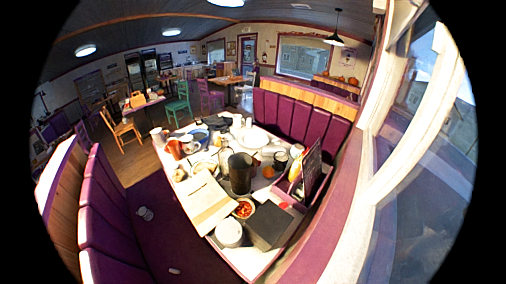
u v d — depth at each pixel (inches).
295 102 46.20
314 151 20.68
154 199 30.51
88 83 103.14
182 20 110.57
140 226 23.12
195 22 128.16
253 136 38.90
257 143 36.28
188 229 25.86
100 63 107.11
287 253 15.09
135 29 85.93
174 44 195.49
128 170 56.44
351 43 80.32
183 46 211.38
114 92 106.76
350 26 59.76
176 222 26.67
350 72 94.83
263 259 14.53
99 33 50.70
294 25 106.37
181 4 63.56
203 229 16.91
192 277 16.99
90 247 5.53
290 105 48.40
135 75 167.54
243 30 149.13
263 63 158.83
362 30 55.45
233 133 40.00
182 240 23.34
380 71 19.56
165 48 187.10
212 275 18.16
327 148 46.33
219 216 18.77
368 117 26.41
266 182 26.22
